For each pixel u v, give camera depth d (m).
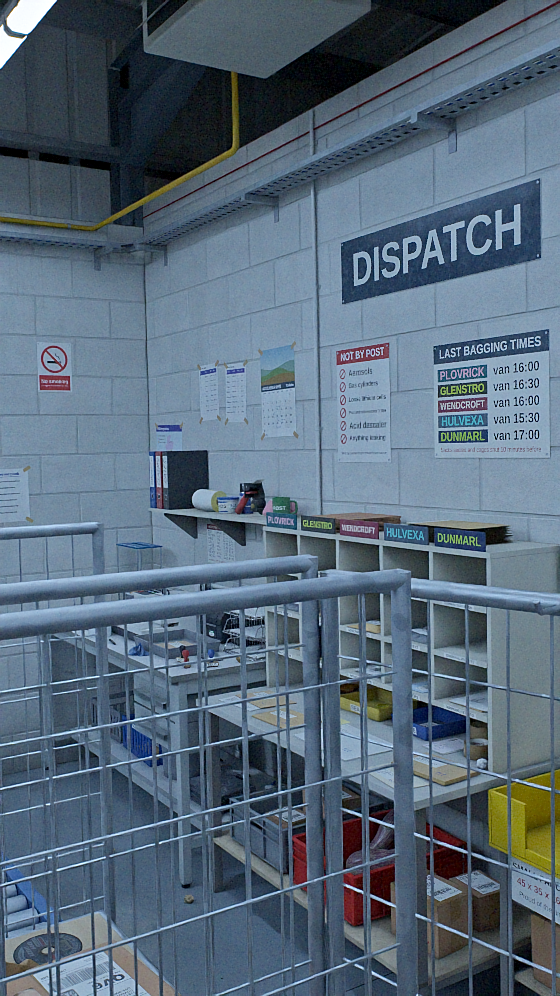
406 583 0.998
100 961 1.295
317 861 1.165
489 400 3.306
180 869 3.930
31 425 5.342
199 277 5.089
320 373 4.174
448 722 3.441
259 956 3.388
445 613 3.129
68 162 5.551
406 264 3.642
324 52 5.998
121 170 5.575
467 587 1.000
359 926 3.128
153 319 5.606
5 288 5.237
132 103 5.553
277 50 3.664
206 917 0.891
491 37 3.205
